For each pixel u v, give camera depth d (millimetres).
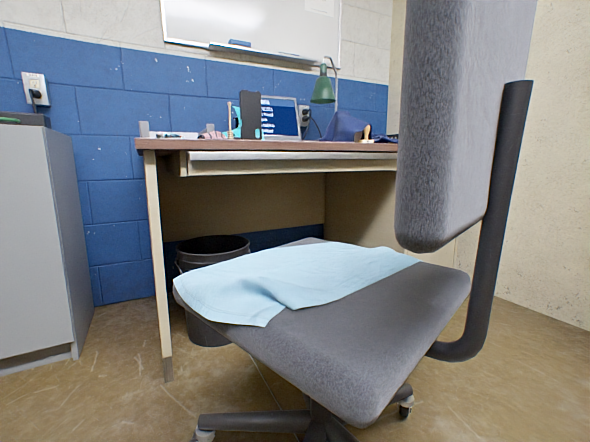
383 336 385
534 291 1429
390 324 414
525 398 914
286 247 787
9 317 985
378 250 712
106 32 1361
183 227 1570
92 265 1481
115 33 1376
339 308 461
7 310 980
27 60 1261
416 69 242
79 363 1089
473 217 334
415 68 243
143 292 1610
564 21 1264
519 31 395
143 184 1527
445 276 582
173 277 1669
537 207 1388
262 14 1648
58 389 969
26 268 983
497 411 865
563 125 1285
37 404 913
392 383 334
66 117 1344
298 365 359
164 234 1532
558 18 1280
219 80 1613
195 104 1578
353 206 1683
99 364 1081
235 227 1699
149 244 1585
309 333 395
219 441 776
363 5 1940
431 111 239
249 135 976
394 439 777
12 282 973
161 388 961
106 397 929
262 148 947
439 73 233
